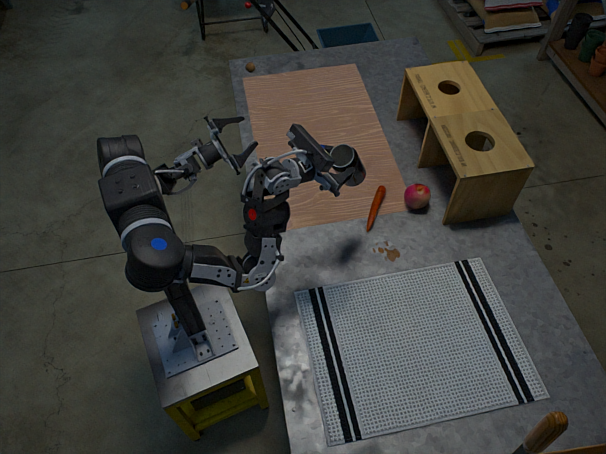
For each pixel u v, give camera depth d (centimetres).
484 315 121.5
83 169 270.7
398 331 119.3
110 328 214.2
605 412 107.7
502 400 109.2
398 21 351.9
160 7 368.0
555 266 229.2
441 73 146.8
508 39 320.6
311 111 167.7
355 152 107.9
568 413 107.7
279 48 334.8
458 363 114.4
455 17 343.5
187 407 178.9
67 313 218.8
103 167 107.4
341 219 140.1
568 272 227.2
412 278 128.0
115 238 242.7
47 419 191.8
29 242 242.1
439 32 343.0
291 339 118.9
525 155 126.2
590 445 103.7
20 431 189.3
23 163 274.2
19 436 188.3
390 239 135.8
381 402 109.4
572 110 293.0
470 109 137.0
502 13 320.7
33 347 209.6
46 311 219.6
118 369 203.3
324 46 268.5
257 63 184.2
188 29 350.1
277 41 339.7
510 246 133.8
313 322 121.1
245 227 100.3
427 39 338.3
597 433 105.1
